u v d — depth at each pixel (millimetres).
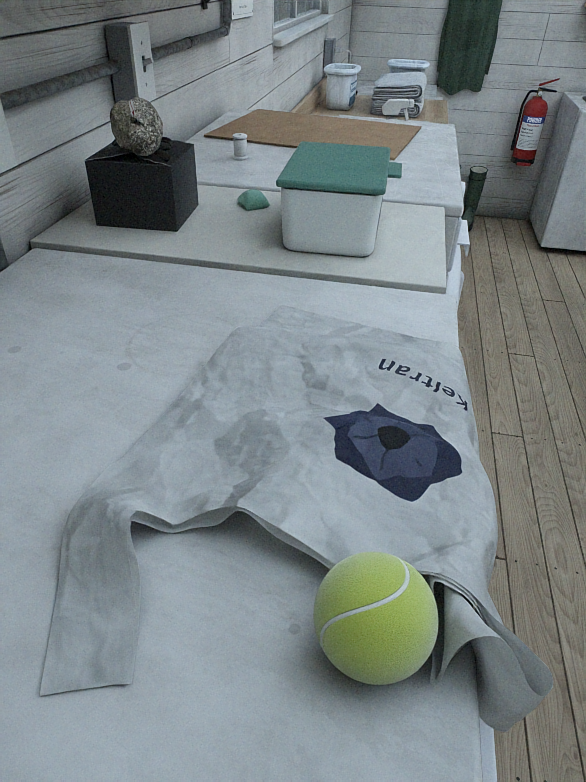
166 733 288
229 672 313
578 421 2335
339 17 3193
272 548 380
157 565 367
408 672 283
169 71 1146
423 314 638
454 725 294
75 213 859
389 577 288
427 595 292
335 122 1359
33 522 392
